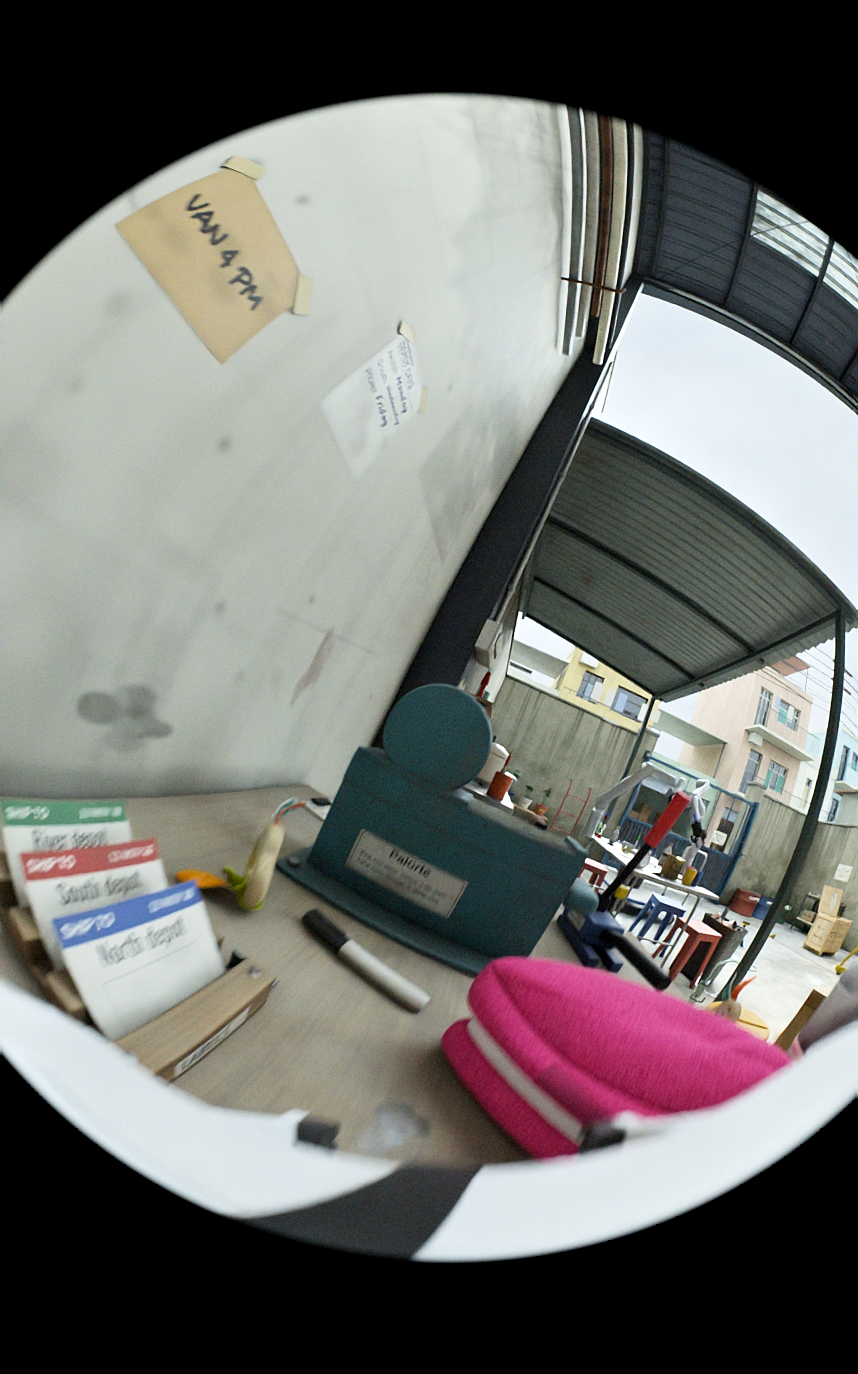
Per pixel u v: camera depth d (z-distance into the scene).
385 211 0.152
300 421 0.306
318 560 0.464
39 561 0.126
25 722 0.142
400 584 0.752
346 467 0.418
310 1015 0.158
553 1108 0.089
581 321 0.783
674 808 0.418
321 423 0.334
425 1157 0.062
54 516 0.124
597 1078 0.091
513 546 1.098
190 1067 0.065
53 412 0.079
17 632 0.123
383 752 0.433
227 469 0.260
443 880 0.349
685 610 2.224
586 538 2.290
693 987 1.458
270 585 0.397
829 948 1.965
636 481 1.589
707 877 4.821
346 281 0.214
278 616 0.436
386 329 0.316
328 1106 0.086
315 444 0.346
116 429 0.138
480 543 1.113
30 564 0.119
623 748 5.652
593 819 2.419
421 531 0.728
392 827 0.367
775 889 4.505
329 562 0.489
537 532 1.172
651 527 1.799
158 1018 0.071
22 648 0.130
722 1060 0.064
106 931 0.082
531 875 0.340
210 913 0.205
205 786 0.405
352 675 0.722
